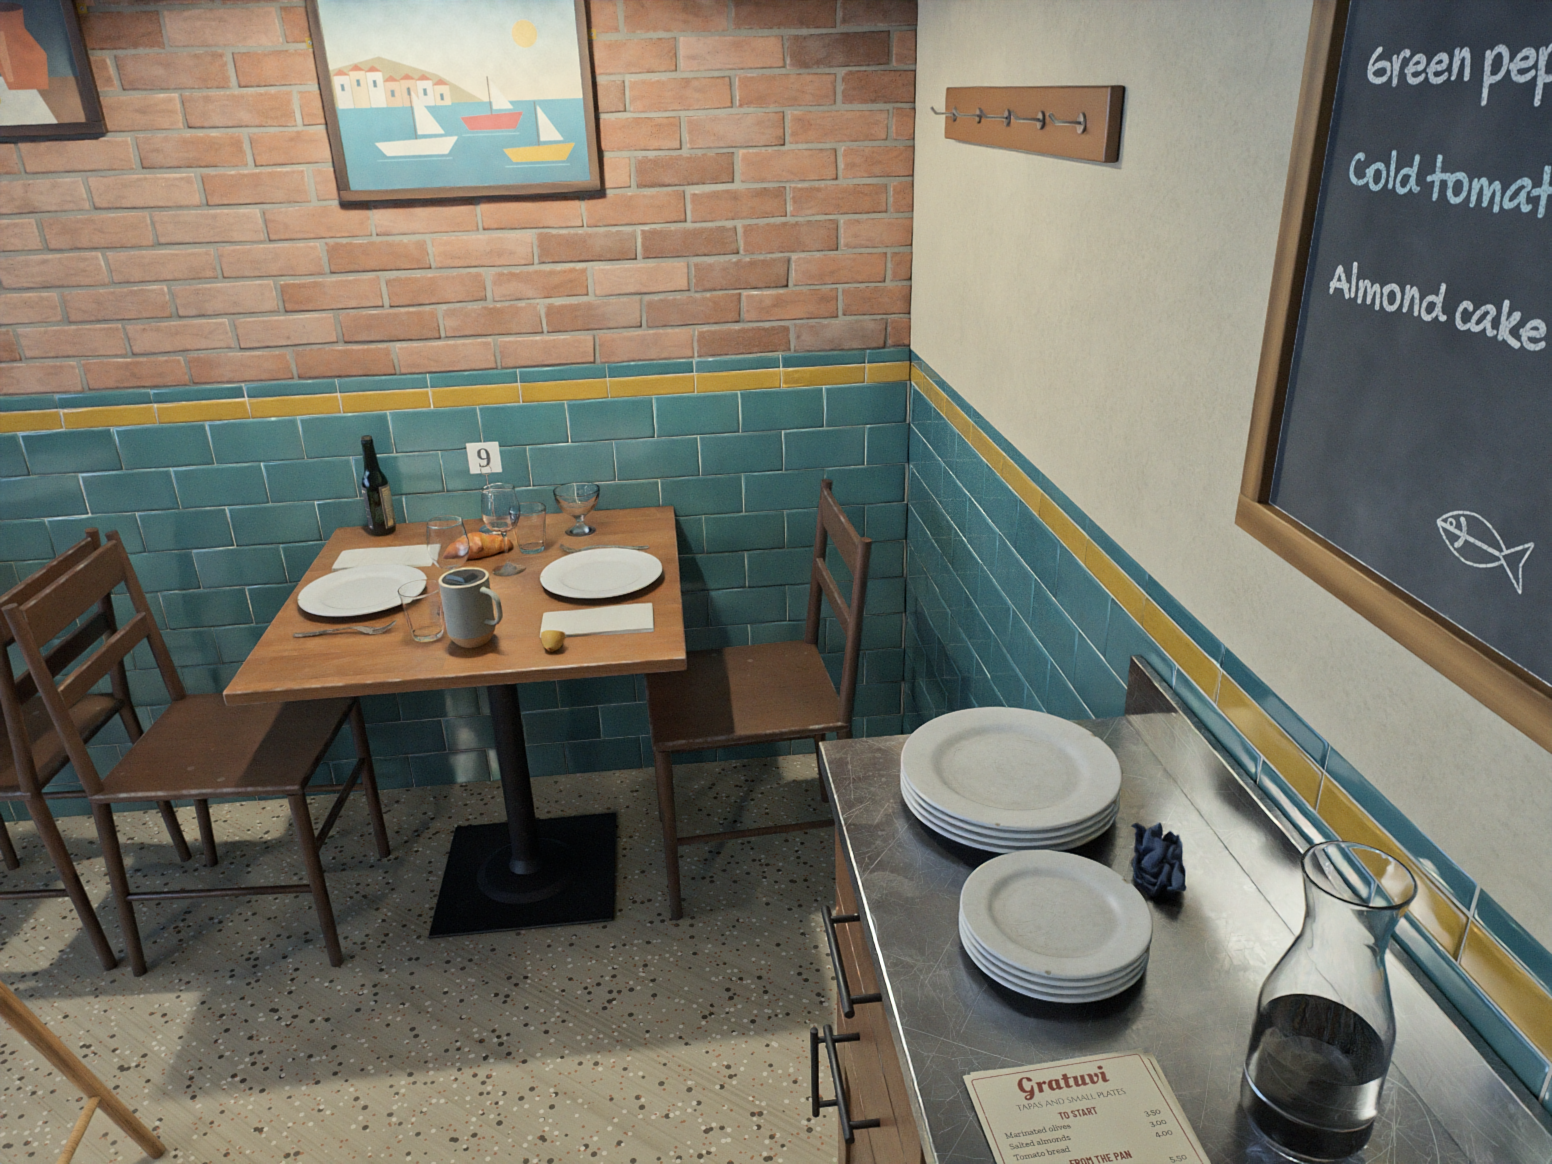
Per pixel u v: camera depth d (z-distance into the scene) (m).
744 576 2.806
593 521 2.616
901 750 1.405
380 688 1.938
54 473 2.521
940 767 1.292
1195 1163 0.857
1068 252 1.583
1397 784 0.934
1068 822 1.174
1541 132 0.725
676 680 2.497
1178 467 1.291
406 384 2.523
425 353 2.501
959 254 2.142
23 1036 1.689
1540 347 0.738
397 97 2.278
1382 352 0.900
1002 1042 0.974
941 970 1.056
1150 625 1.399
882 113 2.399
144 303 2.396
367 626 2.117
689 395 2.603
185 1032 2.198
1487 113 0.770
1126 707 1.453
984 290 1.997
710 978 2.287
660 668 1.980
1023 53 1.708
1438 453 0.843
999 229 1.887
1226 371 1.166
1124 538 1.459
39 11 2.153
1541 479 0.746
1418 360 0.858
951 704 2.470
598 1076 2.068
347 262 2.405
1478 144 0.780
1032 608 1.858
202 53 2.219
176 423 2.507
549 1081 2.061
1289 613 1.079
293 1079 2.084
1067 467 1.648
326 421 2.538
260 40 2.221
